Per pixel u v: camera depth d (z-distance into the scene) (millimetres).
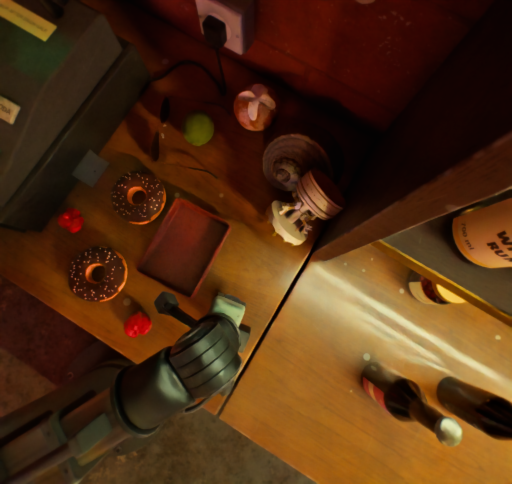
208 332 364
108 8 731
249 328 511
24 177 548
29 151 529
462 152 188
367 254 644
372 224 332
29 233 645
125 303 624
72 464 373
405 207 261
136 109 691
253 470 1410
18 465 386
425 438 589
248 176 668
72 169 627
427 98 399
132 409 360
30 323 1505
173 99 696
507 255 302
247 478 1405
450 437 376
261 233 649
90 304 624
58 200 638
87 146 629
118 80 608
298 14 514
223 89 700
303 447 585
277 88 702
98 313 621
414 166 273
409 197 244
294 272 637
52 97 513
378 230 337
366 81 560
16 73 496
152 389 360
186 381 359
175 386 367
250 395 599
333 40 522
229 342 381
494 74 212
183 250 638
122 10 731
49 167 572
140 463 1412
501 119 163
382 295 631
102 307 623
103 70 577
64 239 644
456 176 193
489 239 307
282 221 579
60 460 334
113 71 590
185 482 1401
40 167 558
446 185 206
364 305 627
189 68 708
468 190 198
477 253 334
